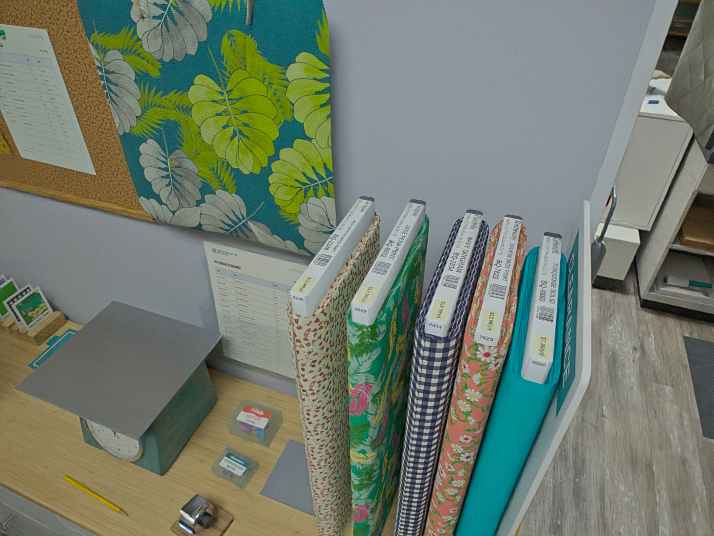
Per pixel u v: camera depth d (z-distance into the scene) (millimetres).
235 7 517
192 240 853
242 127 600
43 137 816
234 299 880
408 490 574
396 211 657
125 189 820
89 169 822
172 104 619
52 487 866
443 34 500
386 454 627
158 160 690
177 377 814
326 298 472
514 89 507
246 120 592
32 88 754
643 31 435
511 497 528
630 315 2431
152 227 873
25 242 1078
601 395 2044
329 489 659
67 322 1207
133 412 759
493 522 537
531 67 488
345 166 643
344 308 513
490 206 600
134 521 819
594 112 492
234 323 916
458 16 485
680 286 2338
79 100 734
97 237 958
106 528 809
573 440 1877
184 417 903
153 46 578
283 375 1010
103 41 606
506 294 414
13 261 1155
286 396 1028
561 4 446
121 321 922
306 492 857
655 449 1840
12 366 1092
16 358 1112
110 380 809
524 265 509
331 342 495
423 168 603
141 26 571
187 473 890
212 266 856
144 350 863
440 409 469
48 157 844
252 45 534
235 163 638
